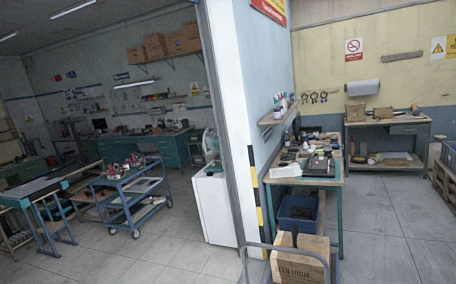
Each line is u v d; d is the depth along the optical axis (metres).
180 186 4.210
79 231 3.304
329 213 2.839
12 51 6.035
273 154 2.622
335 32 3.587
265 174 2.308
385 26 3.341
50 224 2.956
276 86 2.837
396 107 3.603
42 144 6.980
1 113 4.503
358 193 3.156
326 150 2.455
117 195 3.149
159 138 4.632
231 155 2.058
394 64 3.442
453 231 2.283
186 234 2.865
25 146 6.146
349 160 3.786
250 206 2.153
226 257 2.406
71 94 6.264
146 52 4.666
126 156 5.634
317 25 3.635
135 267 2.471
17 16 3.764
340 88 3.804
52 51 6.014
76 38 5.543
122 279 2.342
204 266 2.337
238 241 2.357
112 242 2.944
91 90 5.939
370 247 2.256
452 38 3.109
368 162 3.554
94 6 3.921
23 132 6.525
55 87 6.415
